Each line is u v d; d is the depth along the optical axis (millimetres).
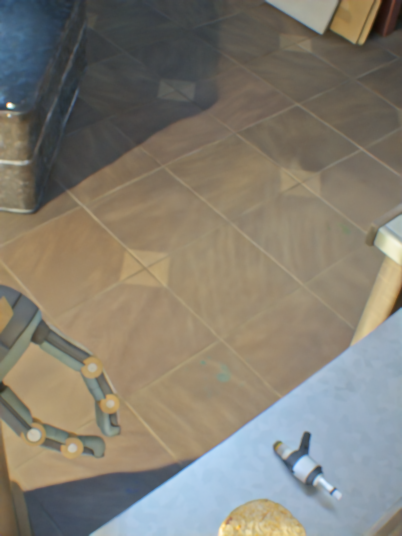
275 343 1800
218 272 1938
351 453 633
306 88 2545
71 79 2288
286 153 2292
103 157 2208
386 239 837
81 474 1529
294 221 2090
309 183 2205
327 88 2557
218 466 615
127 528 572
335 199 2168
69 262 1919
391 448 639
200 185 2158
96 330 1781
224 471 613
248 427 643
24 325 477
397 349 713
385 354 708
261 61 2637
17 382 1665
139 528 573
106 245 1970
